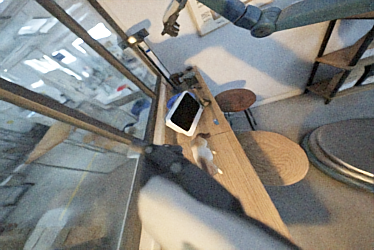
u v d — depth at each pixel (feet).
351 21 2.887
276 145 1.898
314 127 3.792
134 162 6.022
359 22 2.916
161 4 2.426
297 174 1.552
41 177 8.973
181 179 0.408
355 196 2.564
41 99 0.847
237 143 1.306
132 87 6.379
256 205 0.905
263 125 4.546
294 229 2.595
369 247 2.127
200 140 1.094
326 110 3.993
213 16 2.593
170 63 3.465
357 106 3.704
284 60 3.618
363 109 3.586
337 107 3.918
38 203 6.937
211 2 1.729
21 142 15.598
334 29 3.007
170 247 0.358
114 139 1.319
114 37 24.344
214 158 1.296
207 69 3.701
